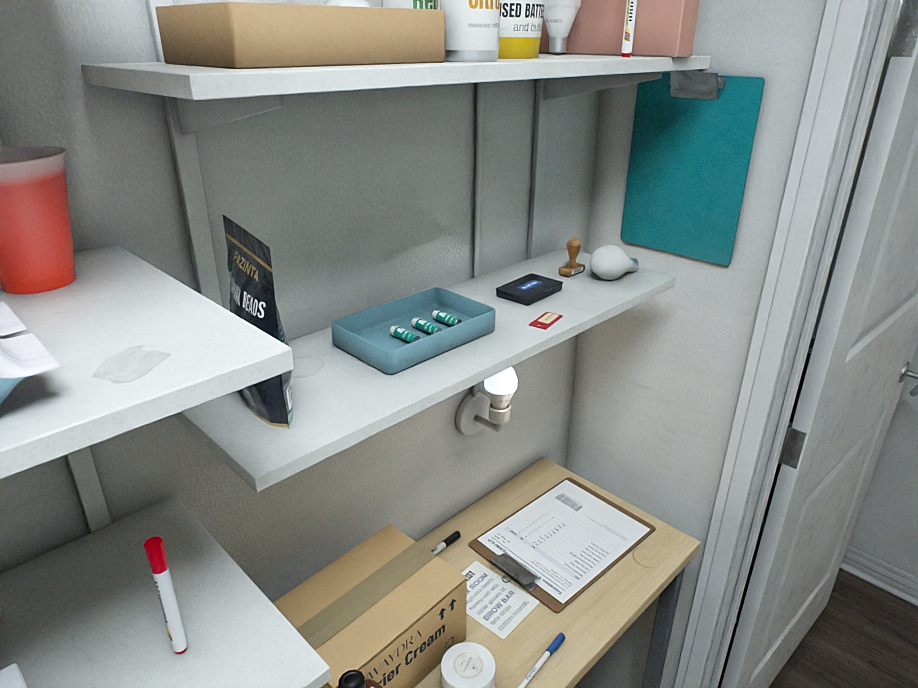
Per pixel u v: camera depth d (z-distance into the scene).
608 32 0.961
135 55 0.663
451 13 0.679
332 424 0.701
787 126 1.027
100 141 0.665
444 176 1.023
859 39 0.915
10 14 0.582
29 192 0.522
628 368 1.394
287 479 0.987
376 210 0.947
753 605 1.493
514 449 1.427
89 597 0.684
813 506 1.548
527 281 1.071
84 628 0.649
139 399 0.399
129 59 0.660
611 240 1.328
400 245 1.002
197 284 0.782
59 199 0.549
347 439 0.687
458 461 1.290
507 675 1.002
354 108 0.867
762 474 1.280
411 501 1.223
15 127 0.610
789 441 1.312
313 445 0.665
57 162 0.539
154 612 0.667
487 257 1.159
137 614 0.665
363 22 0.597
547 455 1.542
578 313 0.985
